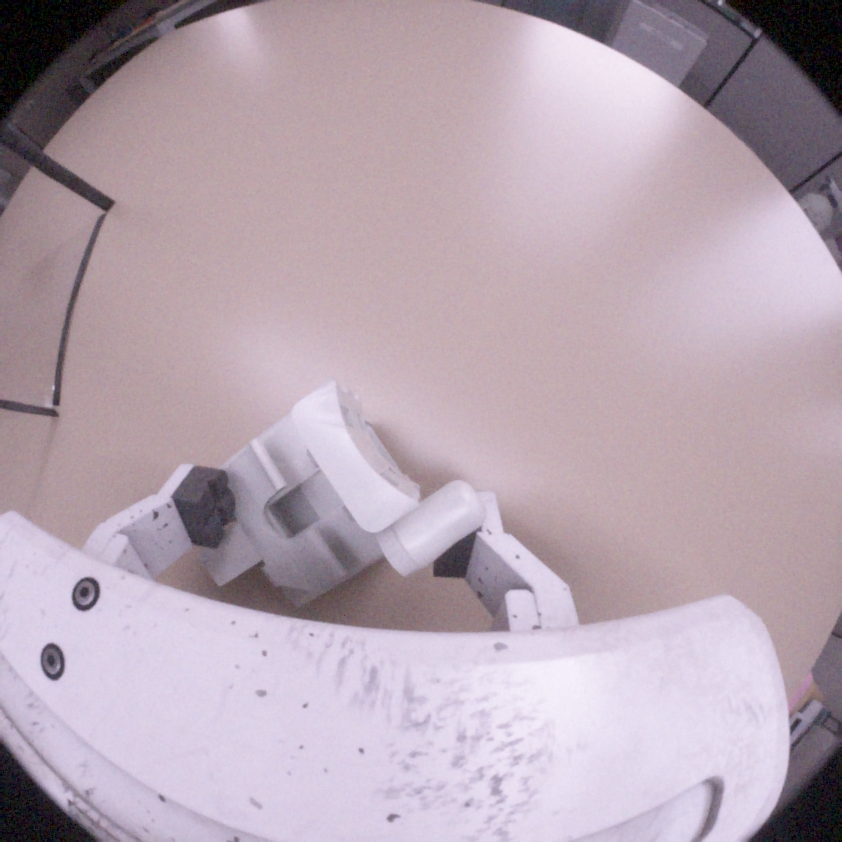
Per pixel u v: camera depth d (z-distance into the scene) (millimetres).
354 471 61
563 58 139
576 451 128
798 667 118
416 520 67
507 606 61
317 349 130
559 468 128
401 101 135
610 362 129
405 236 131
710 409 128
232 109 137
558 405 129
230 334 130
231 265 131
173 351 130
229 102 138
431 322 130
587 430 128
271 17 147
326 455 61
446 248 131
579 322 130
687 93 396
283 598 126
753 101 225
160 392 129
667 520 126
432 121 135
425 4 145
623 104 137
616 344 129
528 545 126
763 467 127
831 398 128
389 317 130
